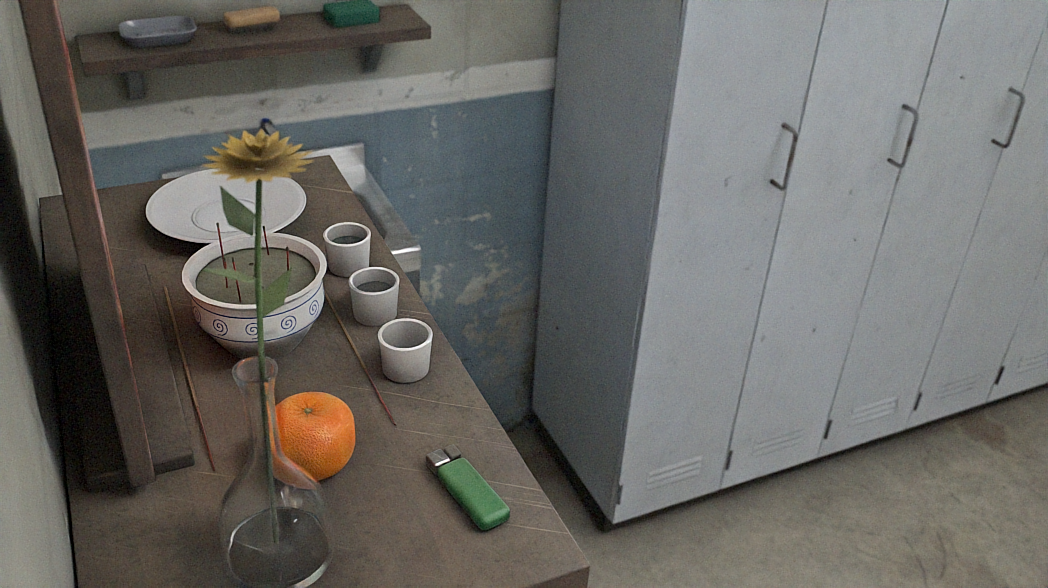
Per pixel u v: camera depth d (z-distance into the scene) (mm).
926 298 2364
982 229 2312
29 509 473
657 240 1886
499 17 2012
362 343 808
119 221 948
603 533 2395
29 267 746
